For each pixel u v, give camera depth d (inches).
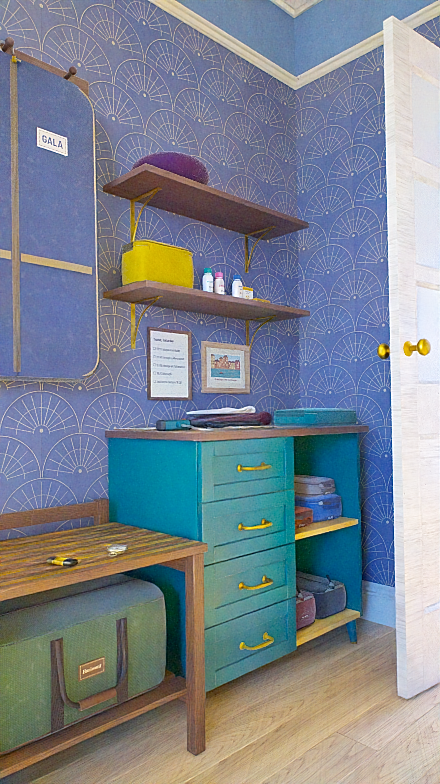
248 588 64.26
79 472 72.37
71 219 67.15
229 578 64.33
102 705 52.30
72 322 66.42
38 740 48.22
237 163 94.41
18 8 68.71
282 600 70.46
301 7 104.44
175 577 64.34
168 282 74.14
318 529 76.81
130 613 54.80
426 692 68.59
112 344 76.40
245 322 94.51
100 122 76.22
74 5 74.05
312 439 89.63
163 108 83.83
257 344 96.38
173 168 72.99
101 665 51.94
